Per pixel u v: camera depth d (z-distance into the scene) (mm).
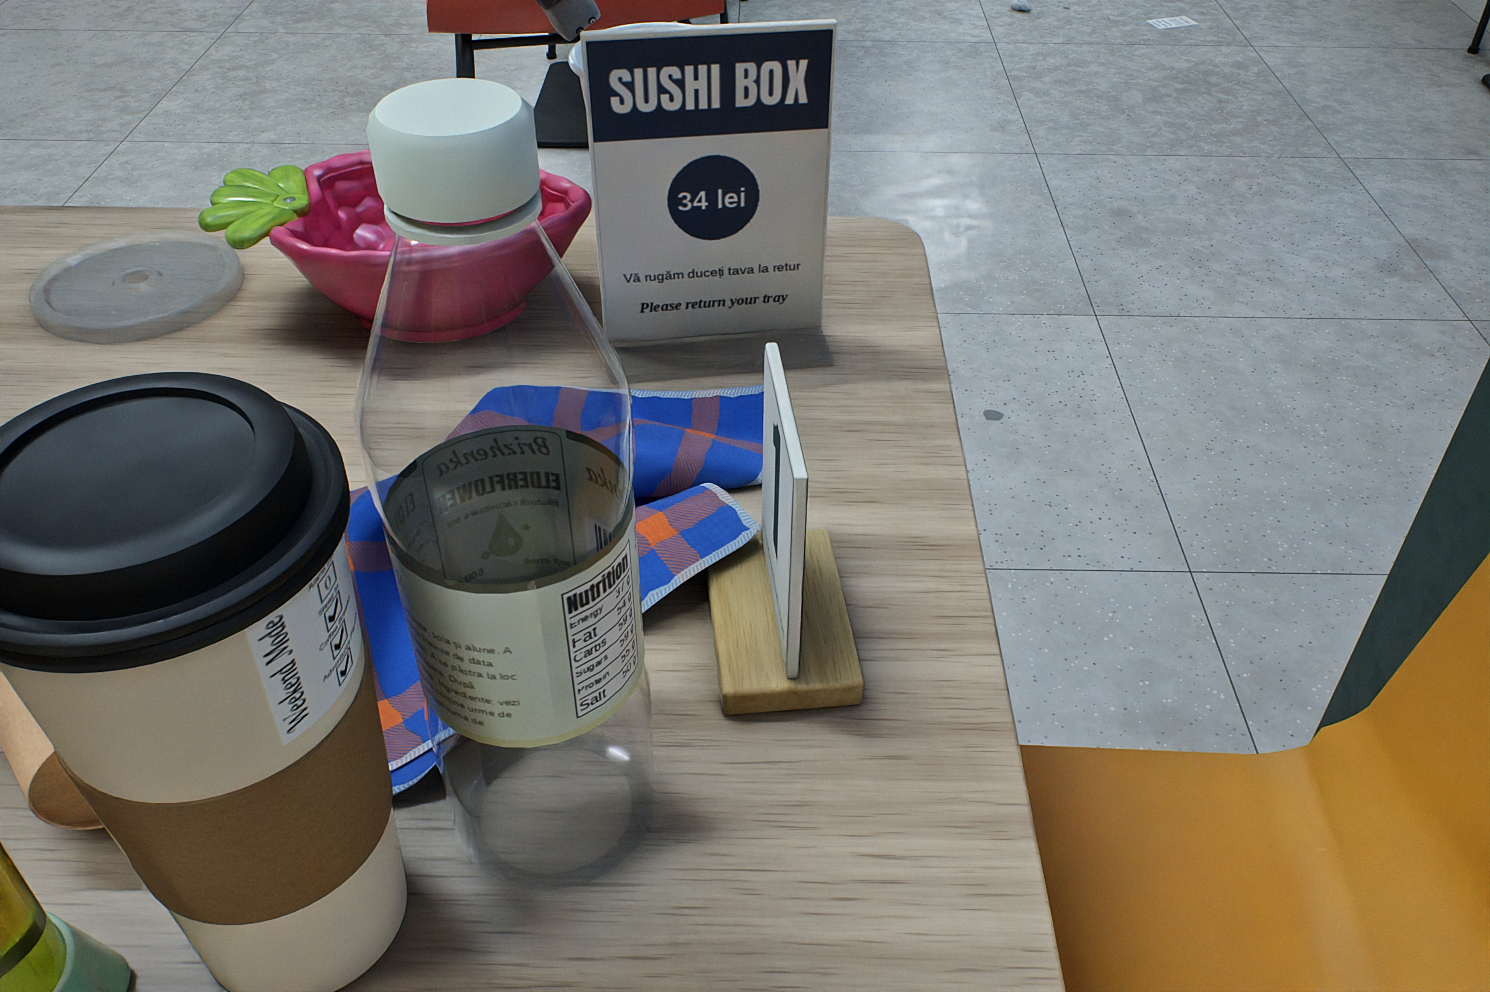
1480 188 2378
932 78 2764
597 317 616
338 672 286
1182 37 2971
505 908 368
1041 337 1965
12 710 366
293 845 298
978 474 1702
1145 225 2251
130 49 2848
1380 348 1951
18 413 551
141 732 256
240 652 254
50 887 372
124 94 2654
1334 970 668
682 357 590
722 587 454
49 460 260
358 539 440
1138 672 1430
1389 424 1799
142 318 611
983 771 407
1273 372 1897
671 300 580
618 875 377
